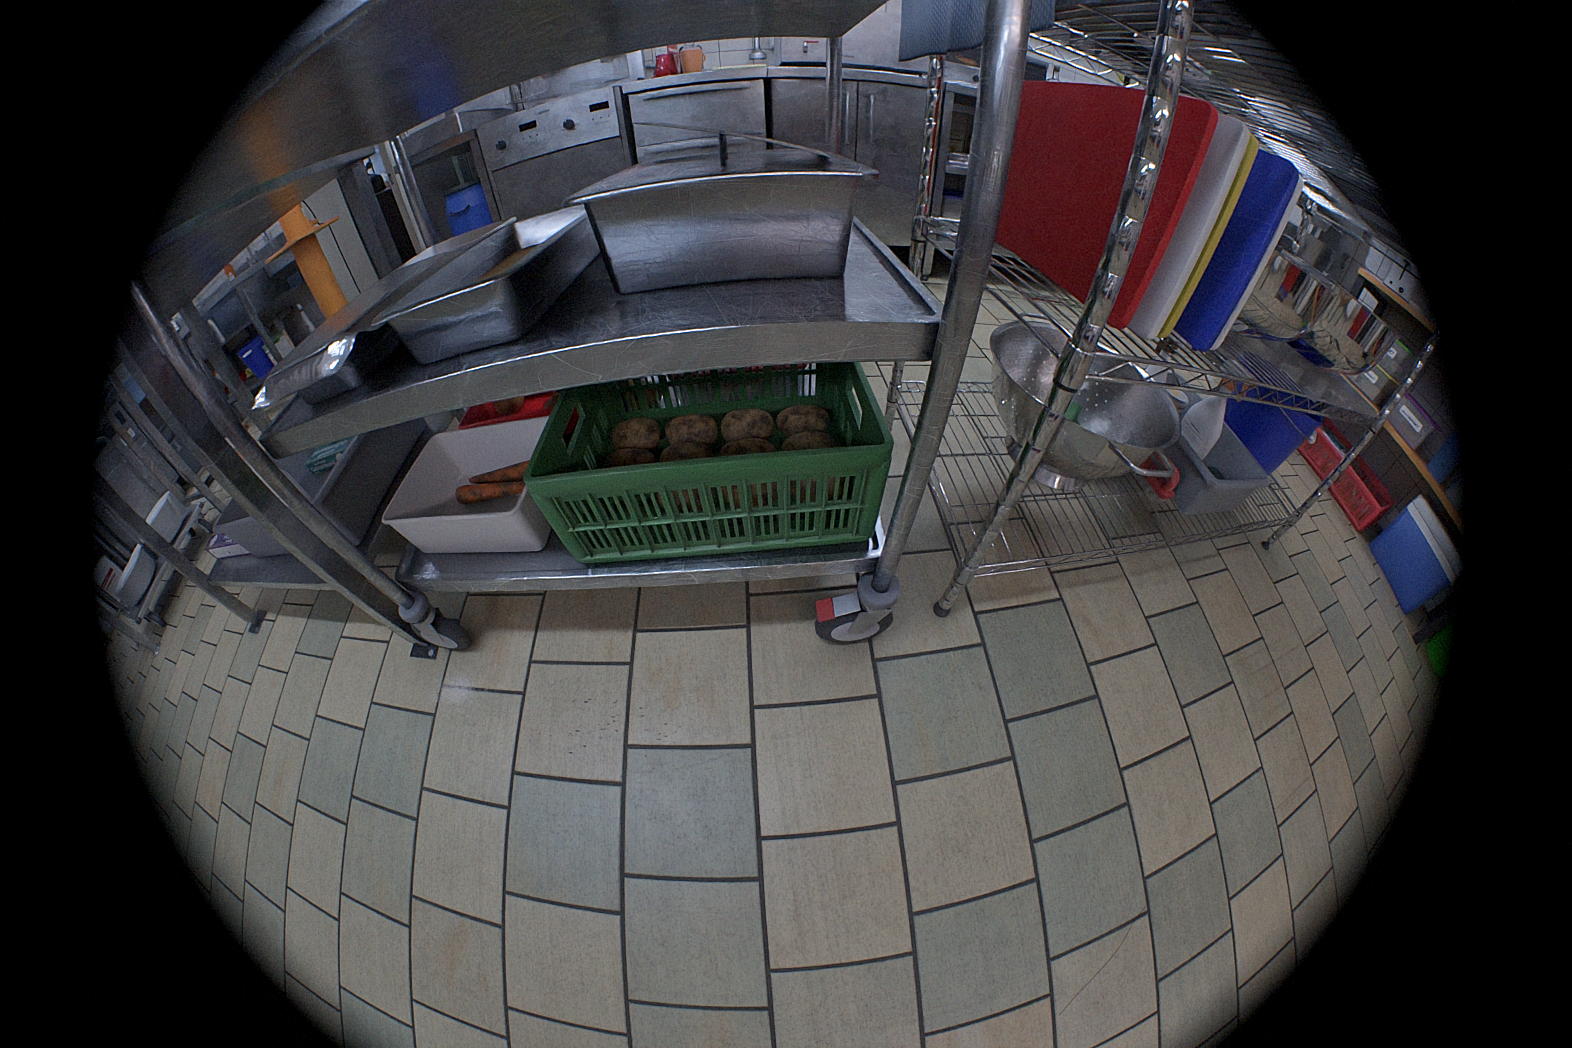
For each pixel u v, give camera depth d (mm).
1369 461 771
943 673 647
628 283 340
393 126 297
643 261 324
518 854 459
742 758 577
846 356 302
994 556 786
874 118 1141
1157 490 634
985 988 324
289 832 366
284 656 615
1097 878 398
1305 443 977
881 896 438
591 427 593
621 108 1031
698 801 535
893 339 291
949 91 1018
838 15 268
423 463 565
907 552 803
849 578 770
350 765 496
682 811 525
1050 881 413
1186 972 236
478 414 711
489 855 450
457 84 261
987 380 1178
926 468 367
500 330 296
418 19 94
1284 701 484
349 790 464
